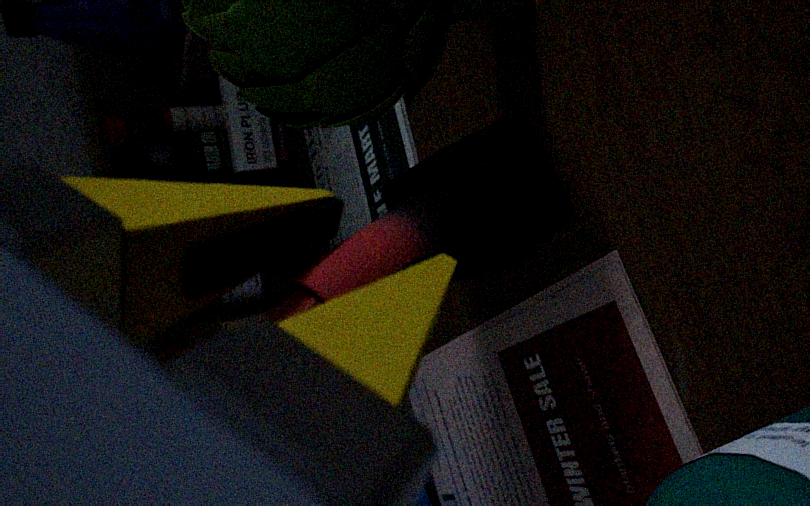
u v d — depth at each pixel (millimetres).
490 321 308
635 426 226
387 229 95
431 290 76
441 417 375
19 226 56
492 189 104
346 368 54
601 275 230
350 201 457
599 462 248
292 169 596
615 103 213
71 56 675
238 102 568
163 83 702
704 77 181
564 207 116
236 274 81
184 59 617
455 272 104
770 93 164
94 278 62
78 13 573
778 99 162
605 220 226
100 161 647
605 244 228
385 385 54
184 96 707
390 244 93
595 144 225
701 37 180
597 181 227
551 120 245
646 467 224
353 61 187
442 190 106
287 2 172
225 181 697
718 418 195
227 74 228
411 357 60
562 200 116
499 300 299
